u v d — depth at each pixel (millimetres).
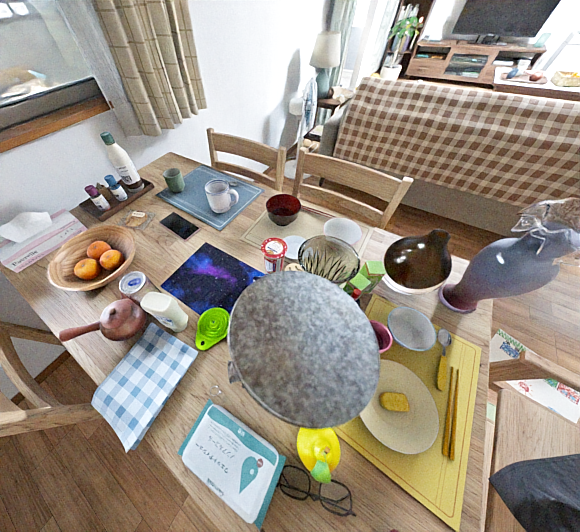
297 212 687
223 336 528
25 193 785
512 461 509
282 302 303
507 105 1117
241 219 786
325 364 255
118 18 729
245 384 233
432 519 348
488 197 1287
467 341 501
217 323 540
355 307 311
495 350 1139
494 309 1271
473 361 476
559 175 1084
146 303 442
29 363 1058
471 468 380
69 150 835
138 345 527
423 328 494
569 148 1023
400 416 419
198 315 573
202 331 535
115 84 806
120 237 716
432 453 391
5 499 892
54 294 632
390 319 515
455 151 1243
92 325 512
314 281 333
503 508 467
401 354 491
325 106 1940
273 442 413
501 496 477
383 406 421
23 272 686
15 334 689
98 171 948
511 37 3132
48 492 898
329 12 1893
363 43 3210
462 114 1186
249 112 1595
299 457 399
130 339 543
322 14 1822
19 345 986
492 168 1201
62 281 610
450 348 493
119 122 919
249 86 1481
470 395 439
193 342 532
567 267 1414
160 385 473
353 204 896
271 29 1424
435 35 3391
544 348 1135
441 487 365
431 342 461
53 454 970
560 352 1121
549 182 1117
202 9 1015
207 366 498
